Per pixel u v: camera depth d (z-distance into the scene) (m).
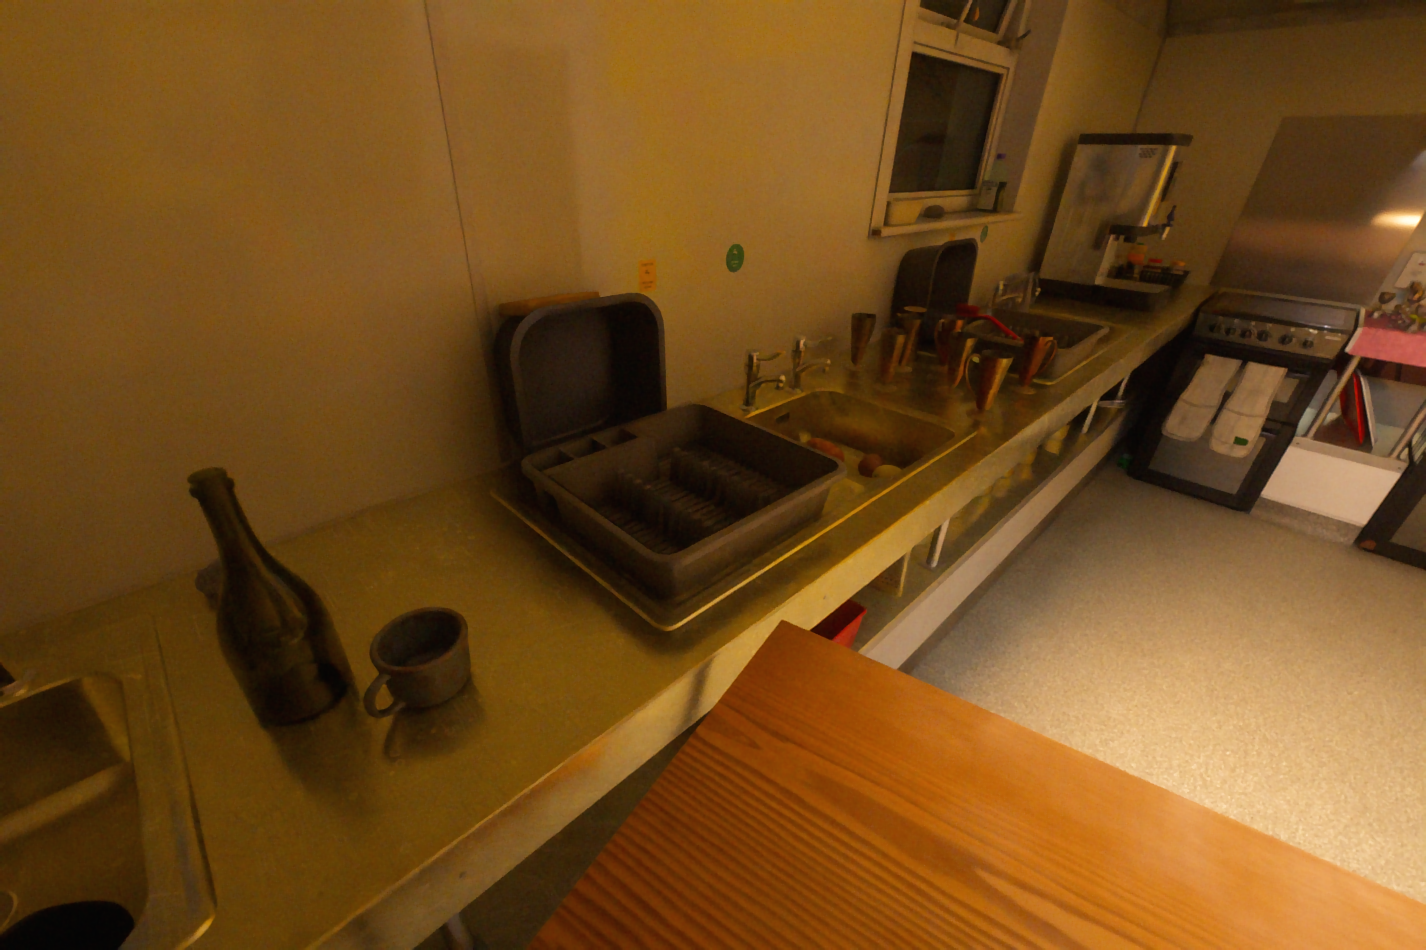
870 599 1.571
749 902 0.419
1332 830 1.468
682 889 0.425
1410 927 0.415
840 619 1.427
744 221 1.356
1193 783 1.571
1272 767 1.619
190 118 0.678
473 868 0.552
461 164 0.894
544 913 0.908
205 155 0.698
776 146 1.338
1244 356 2.590
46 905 0.615
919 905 0.420
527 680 0.683
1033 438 1.443
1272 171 2.753
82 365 0.692
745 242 1.384
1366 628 2.120
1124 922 0.414
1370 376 2.731
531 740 0.614
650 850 0.449
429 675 0.616
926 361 1.797
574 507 0.857
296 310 0.818
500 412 1.098
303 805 0.548
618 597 0.813
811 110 1.373
